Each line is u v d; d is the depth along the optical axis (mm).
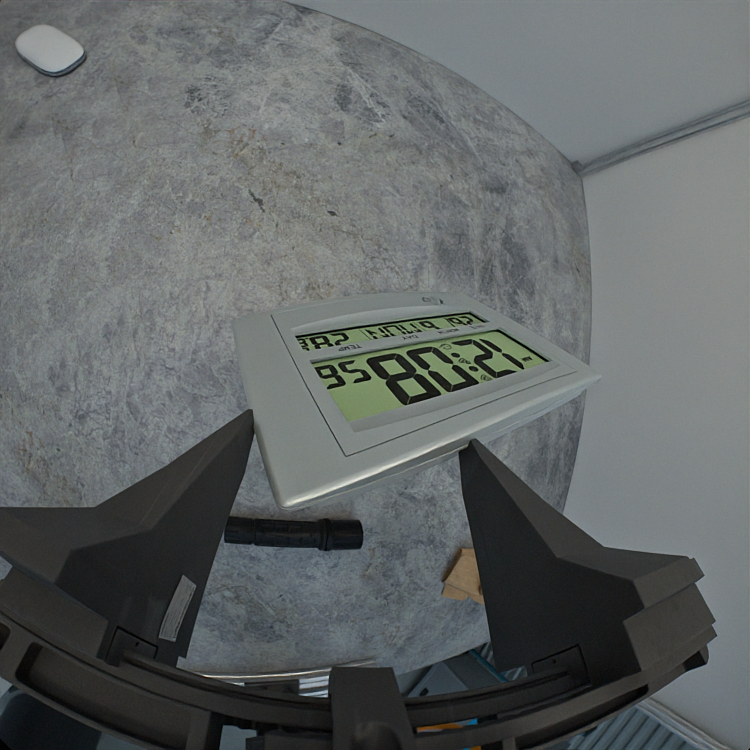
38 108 128
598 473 438
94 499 193
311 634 284
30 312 162
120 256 204
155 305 223
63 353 182
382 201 313
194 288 238
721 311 270
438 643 370
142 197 207
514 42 270
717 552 212
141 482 56
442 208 347
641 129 330
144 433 220
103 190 187
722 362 267
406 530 334
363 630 313
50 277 171
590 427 474
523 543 67
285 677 256
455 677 1275
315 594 287
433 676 1388
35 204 151
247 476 261
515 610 63
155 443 224
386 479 90
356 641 309
